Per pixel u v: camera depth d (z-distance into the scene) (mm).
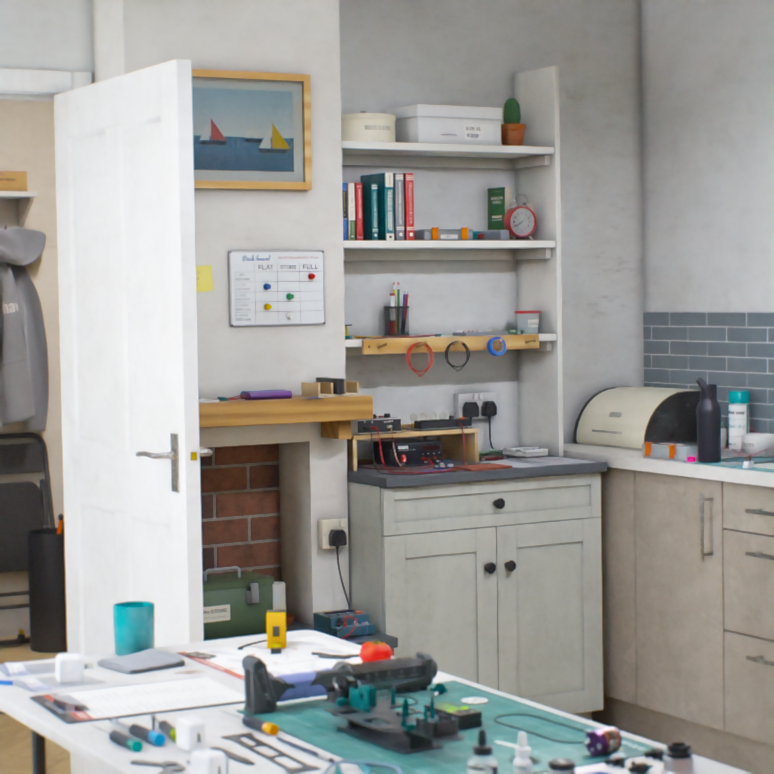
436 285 6062
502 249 6177
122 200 4972
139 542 4973
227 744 2827
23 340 7708
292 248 5533
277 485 5771
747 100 5966
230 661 3452
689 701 5580
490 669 5680
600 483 5859
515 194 6199
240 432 5471
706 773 2613
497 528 5674
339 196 5605
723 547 5415
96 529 5254
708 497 5465
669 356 6361
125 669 3369
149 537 4910
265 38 5466
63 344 5403
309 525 5608
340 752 2754
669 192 6331
